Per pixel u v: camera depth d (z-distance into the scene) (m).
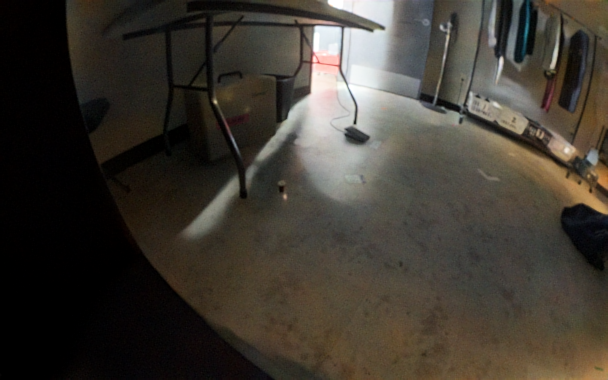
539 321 0.443
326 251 0.726
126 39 0.689
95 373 0.241
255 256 0.700
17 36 0.095
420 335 0.498
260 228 0.793
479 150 1.497
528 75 1.567
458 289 0.599
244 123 1.182
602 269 0.472
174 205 0.864
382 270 0.670
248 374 0.309
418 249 0.734
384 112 1.944
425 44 2.064
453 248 0.734
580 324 0.355
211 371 0.305
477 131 1.905
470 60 1.968
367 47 2.465
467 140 1.635
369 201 0.931
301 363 0.456
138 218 0.792
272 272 0.657
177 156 1.179
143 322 0.352
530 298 0.523
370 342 0.495
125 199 0.877
